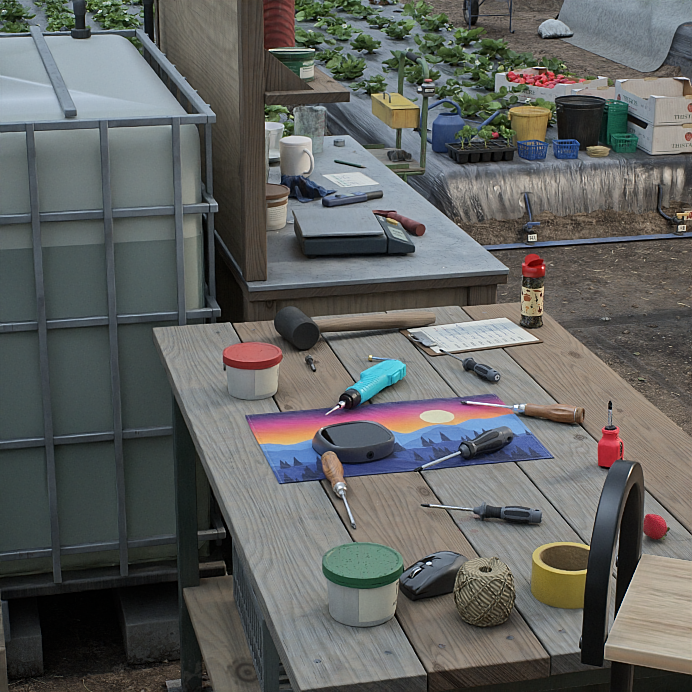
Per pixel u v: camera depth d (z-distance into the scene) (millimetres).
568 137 7119
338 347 3105
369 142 7743
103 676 3499
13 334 3238
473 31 9933
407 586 2145
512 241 6786
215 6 3489
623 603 1471
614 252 6680
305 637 2050
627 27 11545
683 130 7030
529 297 3195
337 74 8837
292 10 3442
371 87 8375
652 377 5271
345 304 3407
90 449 3355
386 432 2623
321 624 2082
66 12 11146
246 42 3181
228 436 2681
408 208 3923
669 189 6984
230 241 3531
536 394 2868
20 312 3227
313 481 2508
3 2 11753
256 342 2900
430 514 2396
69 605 3801
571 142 7121
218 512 3550
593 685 2217
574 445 2647
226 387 2898
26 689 3448
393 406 2808
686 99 6987
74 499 3383
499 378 2916
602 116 7136
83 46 3979
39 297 3201
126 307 3276
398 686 1963
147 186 3206
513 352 3080
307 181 4041
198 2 3718
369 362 3025
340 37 10121
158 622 3521
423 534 2332
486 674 1992
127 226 3222
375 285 3377
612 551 1389
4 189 3141
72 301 3245
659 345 5570
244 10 3160
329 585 2081
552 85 8118
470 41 9958
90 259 3226
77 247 3212
